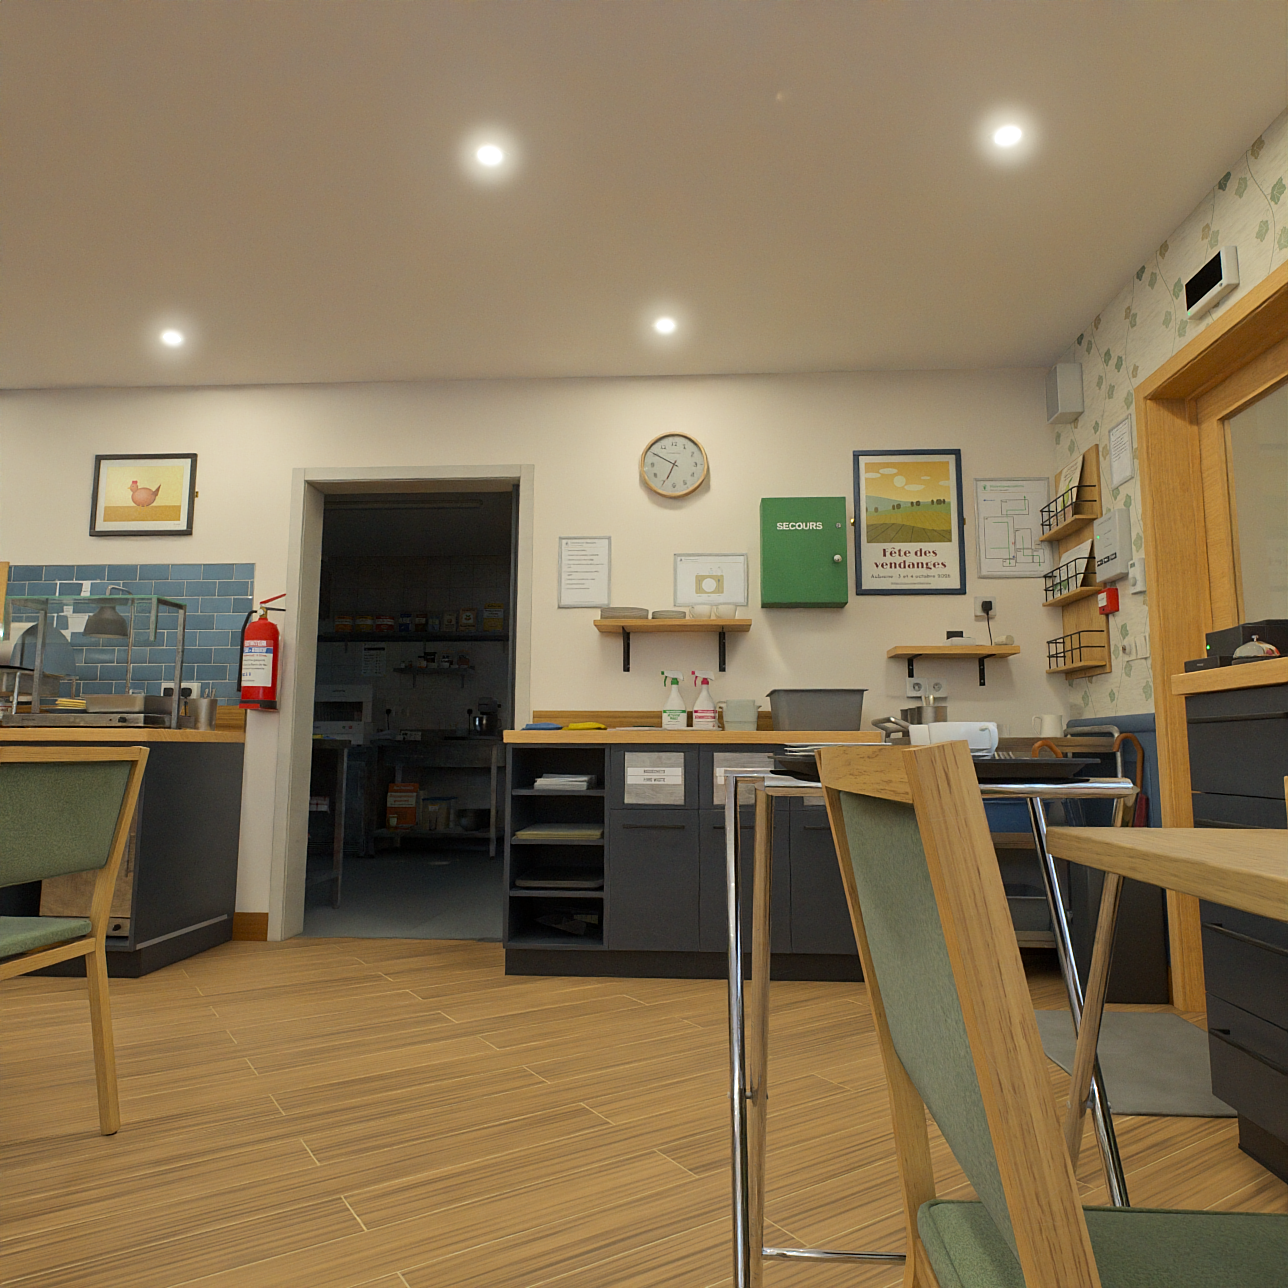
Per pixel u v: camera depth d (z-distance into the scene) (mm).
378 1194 1727
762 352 3969
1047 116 2489
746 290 3435
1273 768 1742
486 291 3450
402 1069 2402
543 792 3450
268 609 4082
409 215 2962
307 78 2359
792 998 3107
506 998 3093
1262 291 2534
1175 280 3024
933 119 2502
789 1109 2144
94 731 3397
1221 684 1877
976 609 3957
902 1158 799
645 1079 2336
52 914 3448
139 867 3350
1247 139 2579
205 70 2332
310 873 4691
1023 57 2278
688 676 4034
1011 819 3426
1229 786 1888
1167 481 3181
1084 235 3061
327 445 4275
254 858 4055
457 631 7903
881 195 2845
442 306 3569
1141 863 745
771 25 2180
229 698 4150
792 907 3329
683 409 4188
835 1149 1930
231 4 2125
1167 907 3093
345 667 7930
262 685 3990
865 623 4014
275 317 3665
